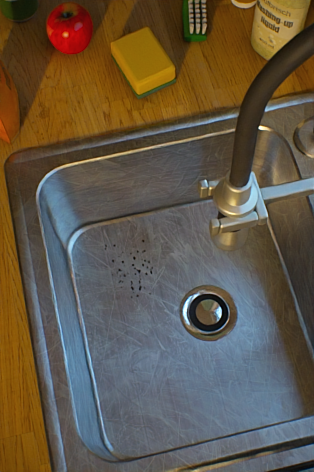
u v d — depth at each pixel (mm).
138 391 1016
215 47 1049
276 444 808
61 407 829
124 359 1036
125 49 1004
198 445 809
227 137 996
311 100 1003
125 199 1084
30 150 977
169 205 1133
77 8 1006
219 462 803
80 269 1097
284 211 1045
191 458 803
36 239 921
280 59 463
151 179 1049
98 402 1010
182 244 1111
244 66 1034
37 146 983
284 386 1015
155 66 990
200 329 1052
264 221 655
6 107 924
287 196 662
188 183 1085
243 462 806
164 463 801
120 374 1027
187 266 1095
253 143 549
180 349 1041
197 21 1025
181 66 1036
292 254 1046
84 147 978
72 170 979
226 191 627
